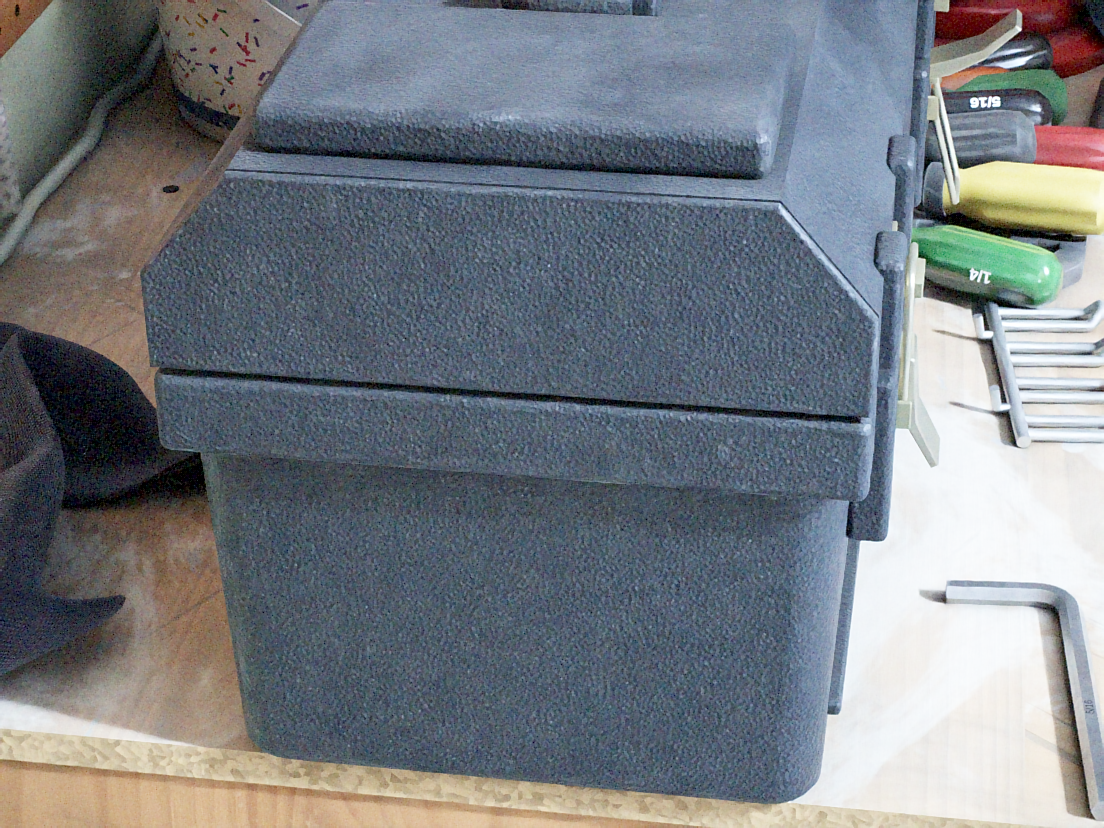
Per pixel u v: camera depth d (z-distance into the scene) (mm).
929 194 1219
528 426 791
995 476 1050
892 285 776
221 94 1321
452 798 897
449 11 830
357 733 881
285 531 838
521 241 758
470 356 781
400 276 771
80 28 1370
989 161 1223
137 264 1228
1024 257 1154
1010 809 867
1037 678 931
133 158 1333
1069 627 945
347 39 811
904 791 877
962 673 934
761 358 765
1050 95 1289
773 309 756
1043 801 871
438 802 902
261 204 767
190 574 999
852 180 801
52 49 1331
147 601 983
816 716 851
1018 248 1158
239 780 909
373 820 911
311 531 836
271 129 771
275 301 783
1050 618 963
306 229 769
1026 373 1123
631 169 758
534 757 873
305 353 791
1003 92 1273
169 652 954
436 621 848
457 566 834
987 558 999
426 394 793
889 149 844
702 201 743
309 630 859
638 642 838
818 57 840
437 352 783
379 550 836
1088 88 1390
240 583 854
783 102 781
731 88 772
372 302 778
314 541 838
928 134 1234
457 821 904
